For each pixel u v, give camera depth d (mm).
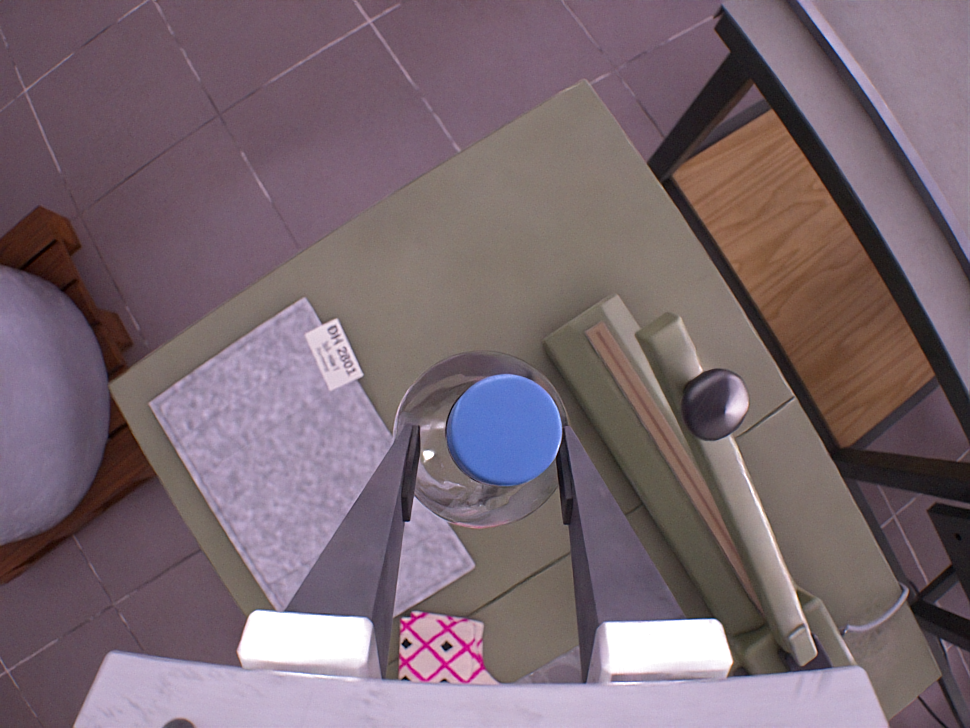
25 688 1458
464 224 663
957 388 767
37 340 1138
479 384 176
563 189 666
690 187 1299
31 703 1456
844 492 651
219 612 1478
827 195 1301
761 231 1295
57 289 1373
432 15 1564
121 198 1533
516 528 647
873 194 765
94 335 1381
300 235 1531
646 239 664
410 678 629
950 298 759
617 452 612
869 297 1290
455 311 658
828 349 1283
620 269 662
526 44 1561
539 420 176
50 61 1554
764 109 1321
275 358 650
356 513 162
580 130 670
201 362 653
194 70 1554
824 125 770
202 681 105
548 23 1565
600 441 652
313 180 1538
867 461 1136
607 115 671
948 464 922
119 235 1528
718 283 662
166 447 648
